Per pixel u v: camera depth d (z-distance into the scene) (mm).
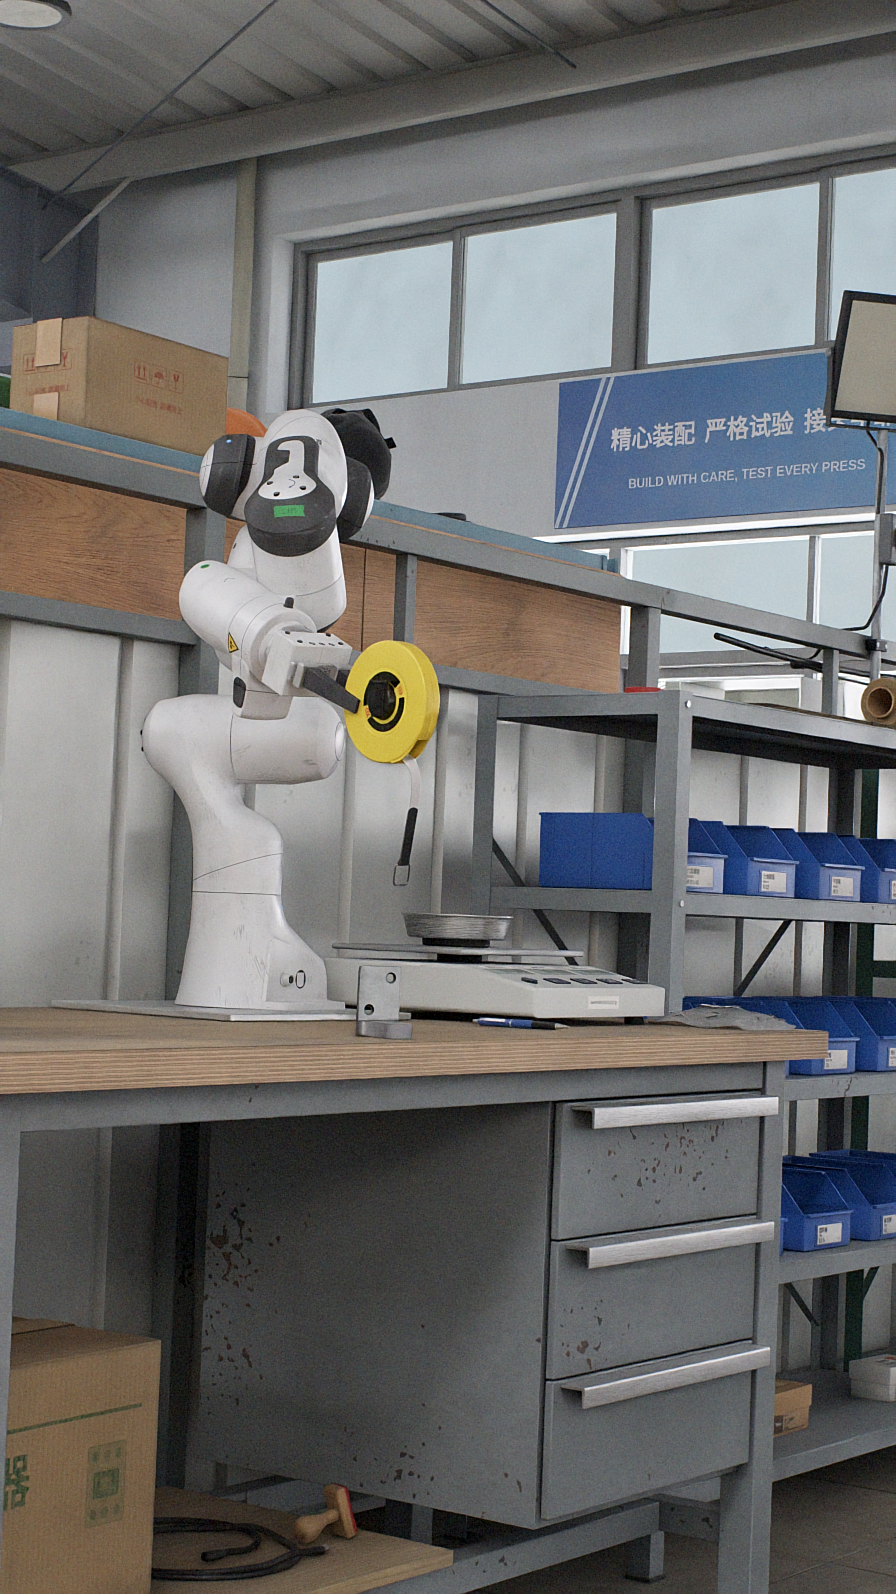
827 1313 4751
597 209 10602
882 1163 4473
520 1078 2885
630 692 3834
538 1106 2972
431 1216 3056
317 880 3767
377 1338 3094
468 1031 2939
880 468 5051
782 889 3992
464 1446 3007
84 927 3383
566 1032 3014
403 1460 3059
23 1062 2212
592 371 10569
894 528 5035
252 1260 3220
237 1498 3330
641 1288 3089
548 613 4421
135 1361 2702
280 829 3699
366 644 4020
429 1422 3039
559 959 4271
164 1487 3269
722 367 9976
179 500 3467
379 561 4045
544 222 10762
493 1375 2988
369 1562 2930
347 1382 3117
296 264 11550
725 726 4087
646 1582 3615
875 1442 4171
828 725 4035
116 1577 2679
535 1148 2971
